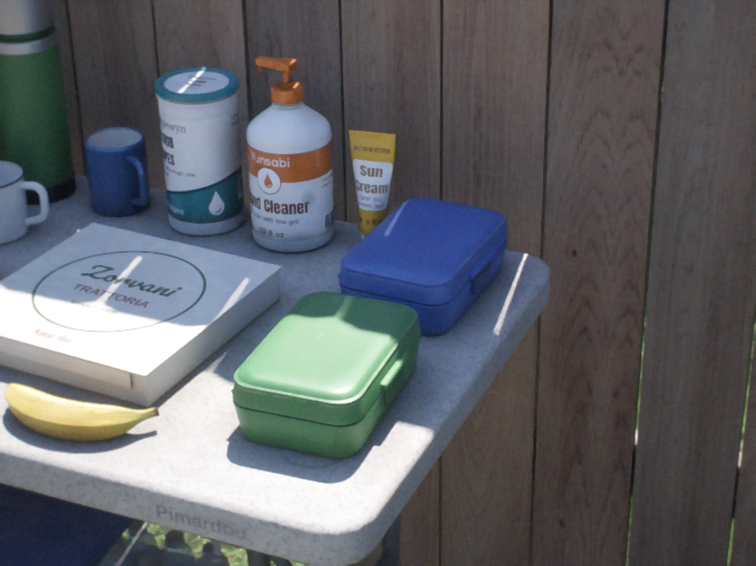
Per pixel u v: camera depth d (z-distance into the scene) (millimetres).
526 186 1988
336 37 2007
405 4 1944
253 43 2064
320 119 1840
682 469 2080
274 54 2058
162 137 1891
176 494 1433
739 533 2089
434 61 1963
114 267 1753
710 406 2019
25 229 1929
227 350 1667
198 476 1455
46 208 1912
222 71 1906
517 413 2152
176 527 1448
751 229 1886
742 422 2017
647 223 1940
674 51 1826
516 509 2227
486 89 1950
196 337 1618
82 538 1848
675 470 2085
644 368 2035
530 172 1976
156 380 1565
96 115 2226
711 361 1989
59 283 1720
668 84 1847
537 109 1933
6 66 1929
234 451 1492
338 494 1425
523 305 1751
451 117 1988
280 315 1736
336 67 2027
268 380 1468
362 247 1720
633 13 1826
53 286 1714
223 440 1509
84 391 1596
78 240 1818
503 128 1964
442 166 2037
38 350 1598
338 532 1380
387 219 1787
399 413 1548
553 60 1895
